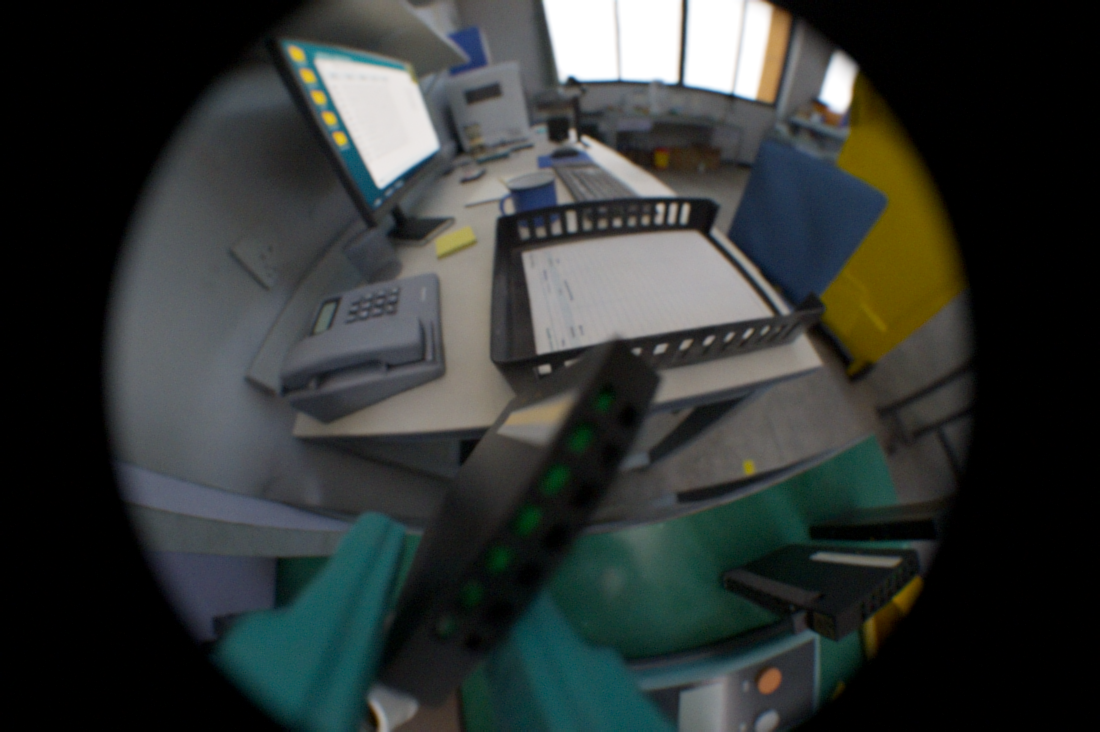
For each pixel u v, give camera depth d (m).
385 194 0.325
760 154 0.416
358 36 0.166
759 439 0.769
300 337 0.279
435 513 0.081
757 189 0.493
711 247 0.292
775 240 0.521
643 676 0.073
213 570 0.075
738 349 0.193
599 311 0.254
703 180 2.220
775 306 0.216
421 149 0.438
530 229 0.323
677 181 2.203
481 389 0.237
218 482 0.131
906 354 0.659
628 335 0.233
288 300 0.266
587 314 0.255
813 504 0.113
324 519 0.155
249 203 0.171
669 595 0.114
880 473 0.096
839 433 0.654
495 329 0.192
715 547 0.124
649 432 0.894
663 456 0.599
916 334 0.678
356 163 0.241
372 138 0.263
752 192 0.517
